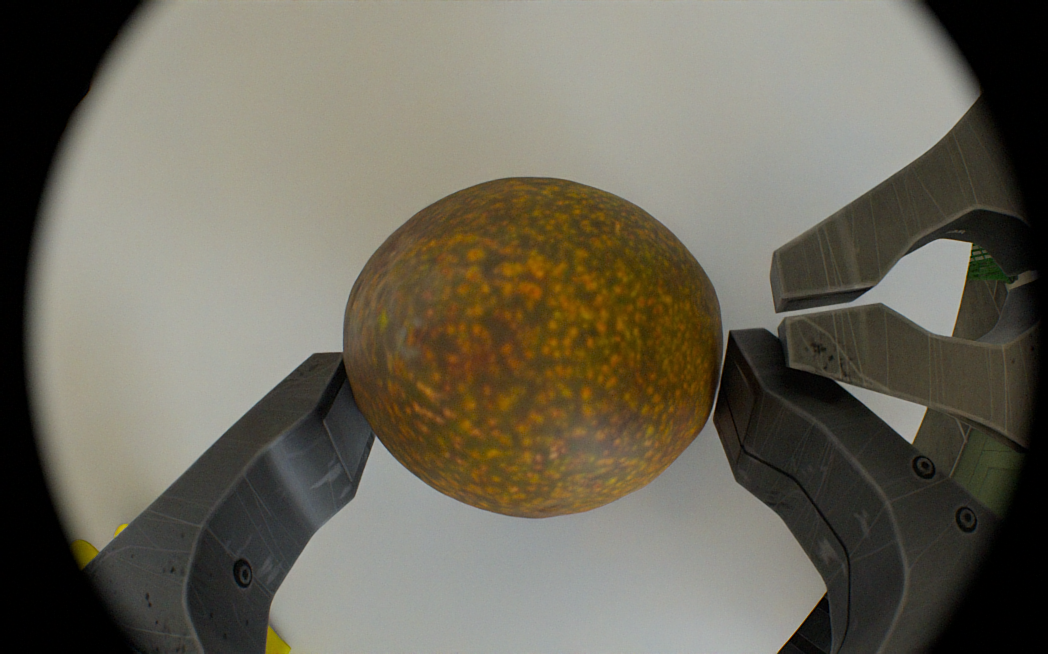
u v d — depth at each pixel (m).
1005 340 0.052
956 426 1.028
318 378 0.089
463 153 0.148
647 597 0.137
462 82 0.151
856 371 0.067
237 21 0.148
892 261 0.064
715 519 0.142
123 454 0.125
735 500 0.143
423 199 0.145
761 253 0.153
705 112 0.158
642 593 0.137
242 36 0.147
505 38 0.154
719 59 0.162
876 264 0.065
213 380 0.133
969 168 0.054
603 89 0.155
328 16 0.151
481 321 0.065
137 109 0.139
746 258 0.152
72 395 0.123
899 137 0.170
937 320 0.160
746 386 0.084
